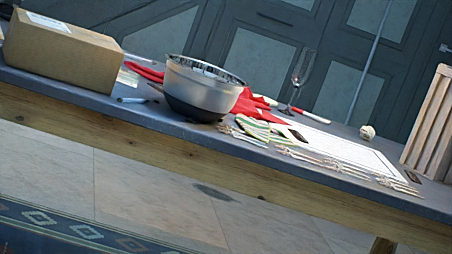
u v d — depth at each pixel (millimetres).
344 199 2427
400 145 3177
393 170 2652
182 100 2297
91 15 5483
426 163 2758
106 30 5519
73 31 2266
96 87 2234
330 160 2420
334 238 4741
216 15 5593
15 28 2172
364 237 4973
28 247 3208
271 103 2977
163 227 3942
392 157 2883
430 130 2769
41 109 2250
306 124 2890
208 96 2283
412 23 5802
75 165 4331
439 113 2760
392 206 2342
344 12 5705
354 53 5781
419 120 2791
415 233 2482
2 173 3857
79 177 4180
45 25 2204
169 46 5602
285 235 4478
